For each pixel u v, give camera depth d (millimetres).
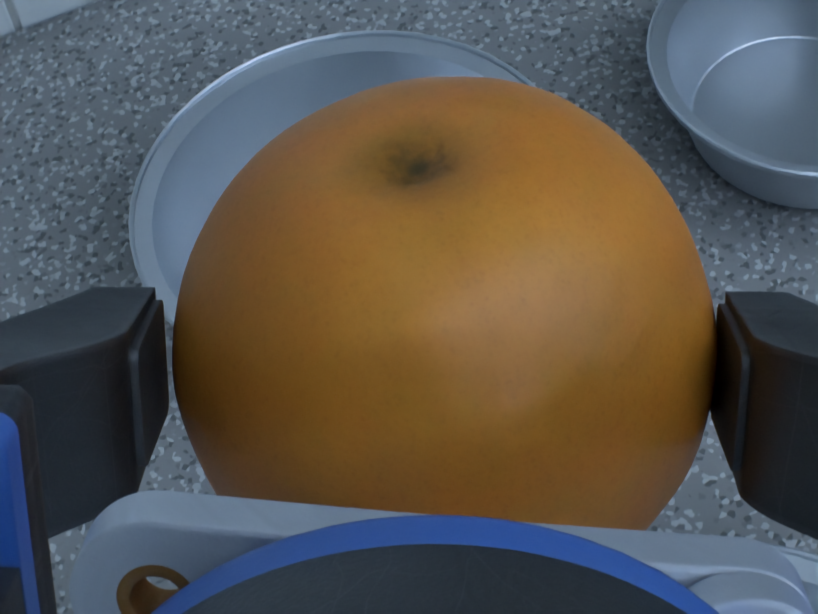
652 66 569
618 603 97
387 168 187
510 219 178
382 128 191
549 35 640
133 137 631
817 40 620
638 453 184
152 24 670
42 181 622
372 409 175
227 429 186
